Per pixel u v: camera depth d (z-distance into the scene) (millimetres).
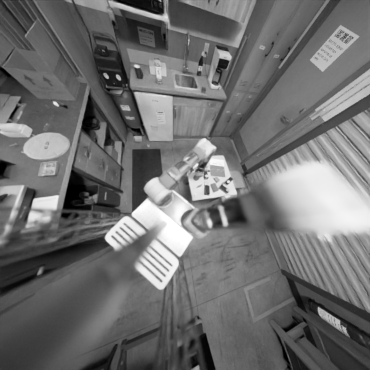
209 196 981
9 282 424
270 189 140
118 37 1073
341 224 90
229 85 1521
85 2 881
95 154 1012
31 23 725
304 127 1152
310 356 1053
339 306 1058
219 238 1566
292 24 987
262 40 1053
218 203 257
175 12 996
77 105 881
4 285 405
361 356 922
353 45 832
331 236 121
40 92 801
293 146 1223
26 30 722
